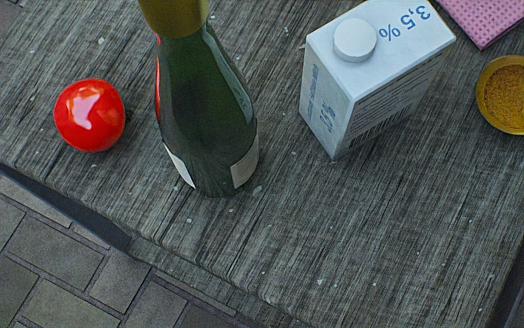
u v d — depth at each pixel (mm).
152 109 642
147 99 644
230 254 604
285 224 610
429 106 639
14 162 629
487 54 653
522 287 661
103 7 671
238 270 600
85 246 1456
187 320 1413
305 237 607
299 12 667
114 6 671
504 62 627
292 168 624
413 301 591
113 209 616
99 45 660
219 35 662
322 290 594
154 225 611
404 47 486
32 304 1425
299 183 621
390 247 604
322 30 490
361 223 610
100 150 601
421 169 623
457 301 590
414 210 613
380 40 488
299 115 638
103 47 660
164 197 618
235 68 436
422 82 545
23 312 1423
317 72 511
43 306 1423
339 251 603
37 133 636
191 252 605
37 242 1460
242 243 606
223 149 480
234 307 1279
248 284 596
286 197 617
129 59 656
